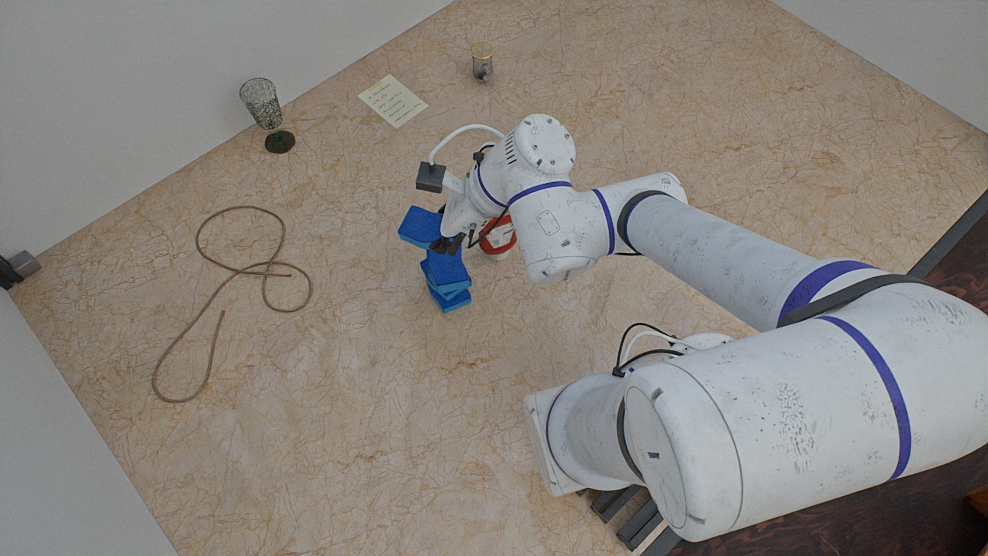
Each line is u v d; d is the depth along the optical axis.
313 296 1.485
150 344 1.435
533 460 1.315
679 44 1.834
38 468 0.965
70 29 1.272
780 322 0.542
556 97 1.749
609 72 1.788
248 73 1.604
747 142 1.675
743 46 1.828
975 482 2.119
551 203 0.987
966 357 0.454
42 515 0.872
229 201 1.605
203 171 1.646
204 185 1.627
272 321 1.458
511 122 1.711
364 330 1.446
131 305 1.478
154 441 1.338
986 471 2.134
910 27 1.663
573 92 1.757
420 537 1.251
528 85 1.769
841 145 1.668
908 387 0.446
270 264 1.512
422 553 1.238
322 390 1.384
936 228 1.554
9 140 1.330
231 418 1.359
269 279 1.506
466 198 1.147
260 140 1.690
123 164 1.535
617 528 1.255
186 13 1.405
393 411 1.363
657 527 1.256
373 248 1.541
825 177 1.624
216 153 1.672
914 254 1.523
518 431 1.342
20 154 1.362
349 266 1.520
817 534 2.050
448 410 1.363
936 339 0.459
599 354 1.416
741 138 1.681
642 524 1.226
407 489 1.291
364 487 1.293
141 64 1.410
